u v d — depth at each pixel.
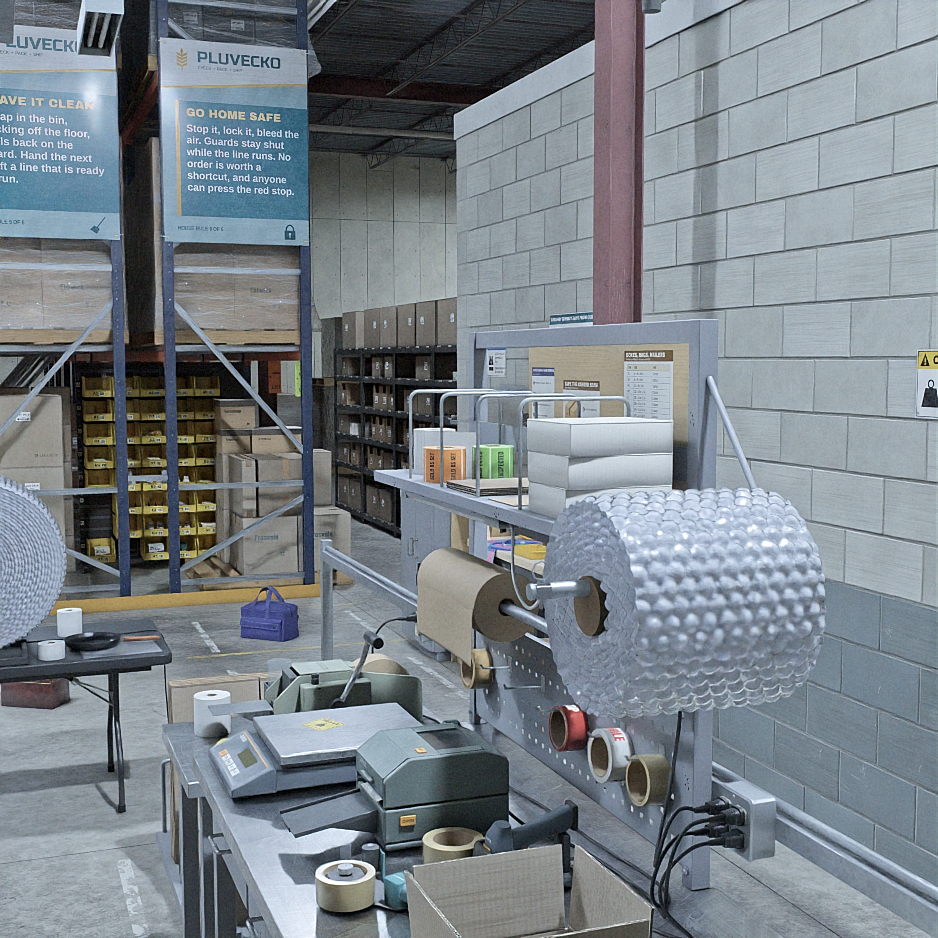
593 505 1.803
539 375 2.742
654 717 2.300
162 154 9.161
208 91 9.227
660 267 5.649
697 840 2.183
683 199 5.442
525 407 7.152
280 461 9.911
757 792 2.078
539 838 2.200
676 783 2.232
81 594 9.772
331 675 3.378
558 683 2.697
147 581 10.339
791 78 4.681
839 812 4.554
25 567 4.814
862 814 4.434
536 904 1.565
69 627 5.288
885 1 4.178
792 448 4.753
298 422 15.082
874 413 4.300
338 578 10.144
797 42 4.639
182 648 7.934
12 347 9.146
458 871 1.531
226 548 10.446
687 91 5.380
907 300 4.126
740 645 1.731
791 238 4.714
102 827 4.897
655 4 2.201
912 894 1.753
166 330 9.273
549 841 2.415
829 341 4.519
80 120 8.929
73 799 5.210
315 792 2.691
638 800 2.269
